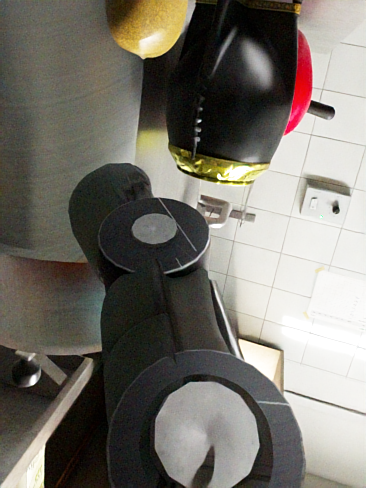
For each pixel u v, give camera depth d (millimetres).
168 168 343
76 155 298
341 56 1407
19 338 380
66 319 386
